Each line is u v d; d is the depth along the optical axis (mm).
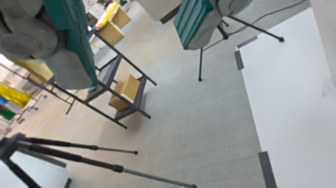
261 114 1029
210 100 1344
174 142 1337
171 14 2843
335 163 719
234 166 963
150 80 1934
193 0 79
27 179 818
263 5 1576
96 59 4816
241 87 1228
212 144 1124
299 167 784
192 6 80
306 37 1123
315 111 865
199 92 1471
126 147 1689
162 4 2713
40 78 3056
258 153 922
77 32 55
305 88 955
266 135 947
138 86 1868
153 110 1748
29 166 1739
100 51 5083
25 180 813
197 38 87
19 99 6344
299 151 817
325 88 894
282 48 1192
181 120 1421
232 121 1125
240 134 1043
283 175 804
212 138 1148
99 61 4451
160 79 2002
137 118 1852
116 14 4712
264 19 1466
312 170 751
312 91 924
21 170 807
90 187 1697
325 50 559
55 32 52
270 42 1287
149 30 3270
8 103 6438
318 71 961
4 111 6990
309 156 784
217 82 1403
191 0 80
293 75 1038
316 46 1048
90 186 1706
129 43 3633
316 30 1106
